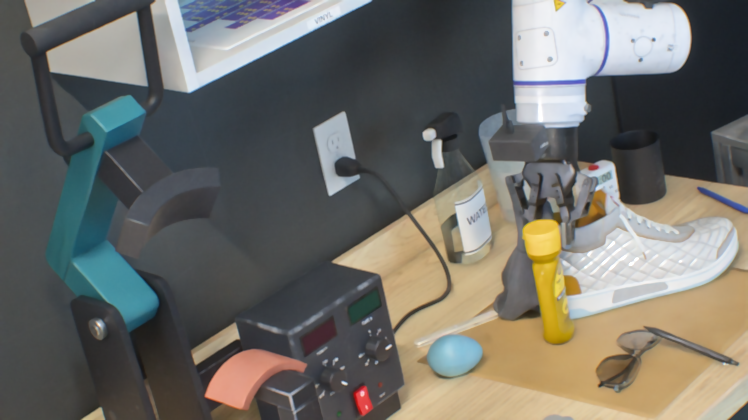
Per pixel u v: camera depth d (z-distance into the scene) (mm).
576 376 2251
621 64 2294
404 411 2261
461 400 2257
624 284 2391
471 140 2811
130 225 1831
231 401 1871
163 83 2004
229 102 2419
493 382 2283
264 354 1921
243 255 2481
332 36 2546
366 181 2645
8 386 2216
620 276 2386
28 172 2190
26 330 2224
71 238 2013
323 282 2196
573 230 2303
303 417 1858
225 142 2424
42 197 2211
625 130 3098
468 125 2800
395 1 2633
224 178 2433
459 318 2475
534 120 2265
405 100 2682
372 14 2600
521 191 2343
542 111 2258
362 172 2552
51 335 2254
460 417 2217
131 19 1993
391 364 2226
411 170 2716
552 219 2350
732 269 2437
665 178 2778
